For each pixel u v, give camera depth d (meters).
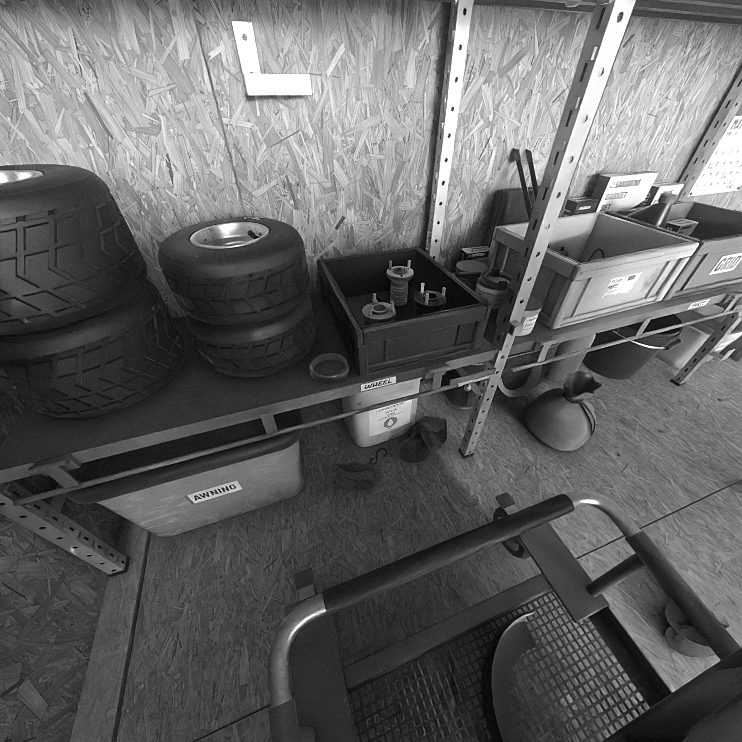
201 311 0.552
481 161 0.876
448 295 0.786
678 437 1.101
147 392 0.604
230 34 0.578
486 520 0.888
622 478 0.985
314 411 1.191
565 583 0.639
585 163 0.983
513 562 0.809
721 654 0.416
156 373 0.606
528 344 0.773
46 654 0.580
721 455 1.047
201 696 0.630
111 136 0.606
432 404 1.218
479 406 0.878
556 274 0.759
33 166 0.502
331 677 0.537
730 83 0.979
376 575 0.449
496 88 0.777
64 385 0.514
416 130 0.775
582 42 0.777
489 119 0.815
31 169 0.491
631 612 0.731
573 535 0.858
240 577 0.784
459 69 0.688
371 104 0.713
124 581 0.778
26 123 0.561
